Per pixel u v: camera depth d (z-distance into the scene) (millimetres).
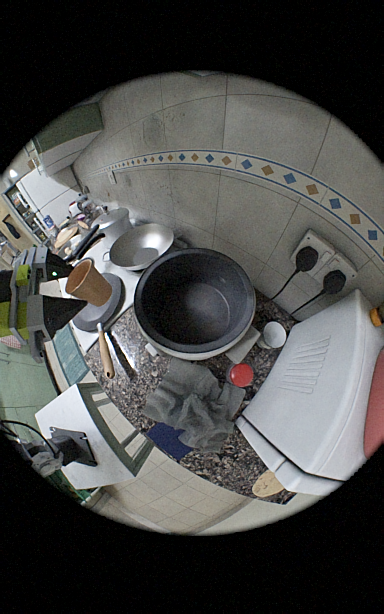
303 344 244
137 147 251
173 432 253
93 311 398
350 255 153
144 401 292
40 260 102
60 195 729
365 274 141
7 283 53
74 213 889
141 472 577
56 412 208
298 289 323
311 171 110
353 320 127
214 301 369
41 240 1581
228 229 356
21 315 65
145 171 339
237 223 320
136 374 327
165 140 202
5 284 51
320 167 92
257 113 70
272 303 428
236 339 208
